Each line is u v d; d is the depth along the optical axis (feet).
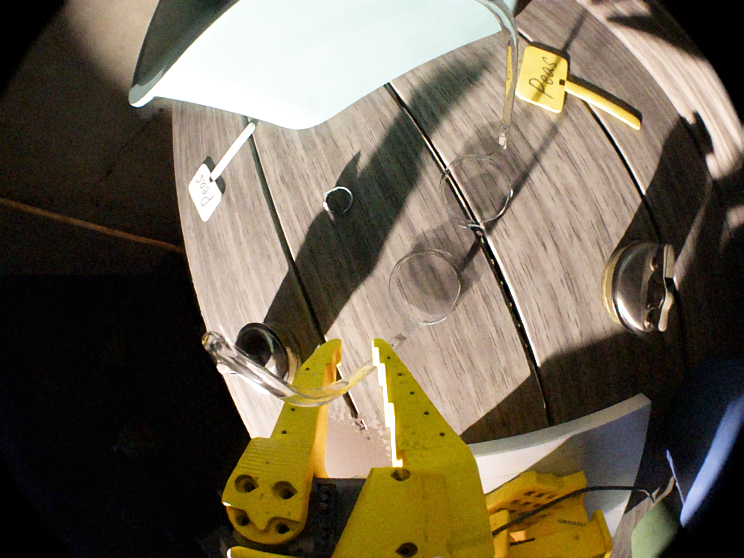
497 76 0.512
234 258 0.786
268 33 0.310
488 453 0.469
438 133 0.573
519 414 0.505
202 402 4.722
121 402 6.276
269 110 0.524
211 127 0.861
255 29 0.289
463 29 0.455
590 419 0.409
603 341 0.438
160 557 4.382
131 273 3.464
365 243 0.636
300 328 0.699
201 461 4.966
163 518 5.623
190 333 4.764
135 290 5.814
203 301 0.844
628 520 0.306
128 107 1.289
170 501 6.317
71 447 4.345
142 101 0.290
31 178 0.971
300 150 0.704
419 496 0.168
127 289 6.065
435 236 0.580
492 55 0.511
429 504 0.165
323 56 0.424
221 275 0.808
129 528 4.159
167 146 1.918
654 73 0.293
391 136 0.613
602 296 0.437
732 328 0.226
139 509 4.951
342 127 0.659
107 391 6.965
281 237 0.726
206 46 0.270
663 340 0.365
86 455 4.773
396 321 0.610
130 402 6.363
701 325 0.302
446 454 0.221
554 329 0.486
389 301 0.616
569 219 0.472
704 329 0.295
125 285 6.131
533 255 0.505
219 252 0.812
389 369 0.342
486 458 0.467
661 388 0.353
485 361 0.539
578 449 0.389
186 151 0.918
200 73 0.316
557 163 0.476
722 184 0.221
